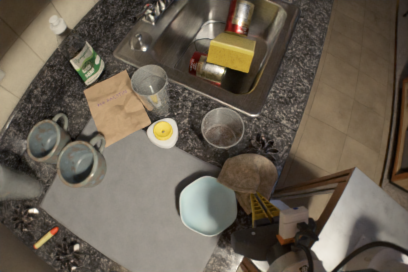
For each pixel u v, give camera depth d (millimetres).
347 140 1464
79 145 459
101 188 488
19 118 459
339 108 1537
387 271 313
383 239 422
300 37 611
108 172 499
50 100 538
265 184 455
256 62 781
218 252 450
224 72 748
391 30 1809
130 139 518
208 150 514
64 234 458
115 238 454
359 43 1733
